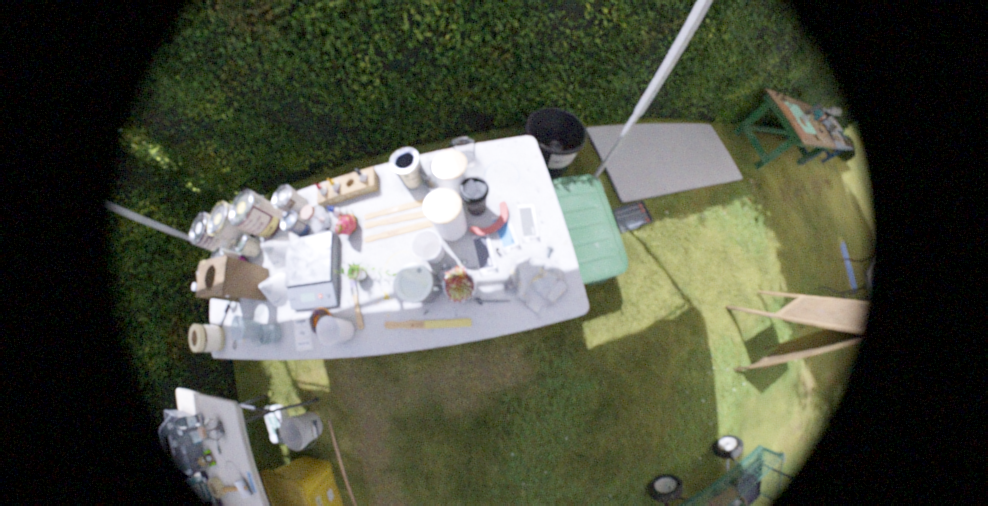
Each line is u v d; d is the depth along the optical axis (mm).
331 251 768
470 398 1283
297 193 818
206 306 1162
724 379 1167
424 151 1789
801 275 1386
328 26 738
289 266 739
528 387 1298
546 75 1401
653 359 1289
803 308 784
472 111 1624
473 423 1229
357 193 861
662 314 1398
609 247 1151
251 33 589
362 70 1085
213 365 1065
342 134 1493
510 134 1814
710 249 1483
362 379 1313
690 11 836
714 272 1425
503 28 1036
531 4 907
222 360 1163
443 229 694
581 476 1054
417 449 1139
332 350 701
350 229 783
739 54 1049
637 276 1456
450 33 969
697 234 1549
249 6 463
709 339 1281
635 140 1788
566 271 777
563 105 1700
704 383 1186
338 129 1437
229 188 1513
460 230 755
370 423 1218
